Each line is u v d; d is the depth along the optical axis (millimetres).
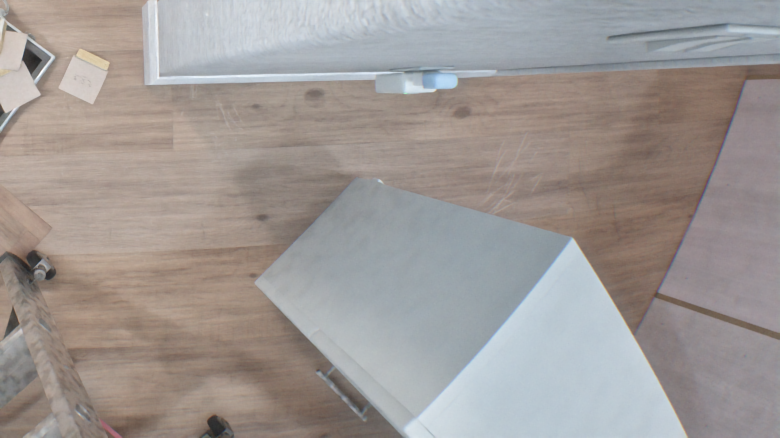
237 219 1499
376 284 1076
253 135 1499
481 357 736
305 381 1499
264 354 1499
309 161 1499
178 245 1499
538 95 1499
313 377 1499
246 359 1499
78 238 1499
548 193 1499
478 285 842
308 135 1499
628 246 1499
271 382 1499
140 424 1499
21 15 1499
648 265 1499
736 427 980
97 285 1499
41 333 1165
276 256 1499
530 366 736
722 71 1499
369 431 1499
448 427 736
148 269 1499
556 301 736
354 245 1253
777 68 1499
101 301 1499
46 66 1442
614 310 736
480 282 843
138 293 1499
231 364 1499
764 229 1197
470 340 768
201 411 1499
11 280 1345
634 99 1499
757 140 1352
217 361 1499
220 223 1499
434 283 938
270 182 1499
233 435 1440
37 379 1499
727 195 1391
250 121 1499
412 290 973
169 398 1499
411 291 973
